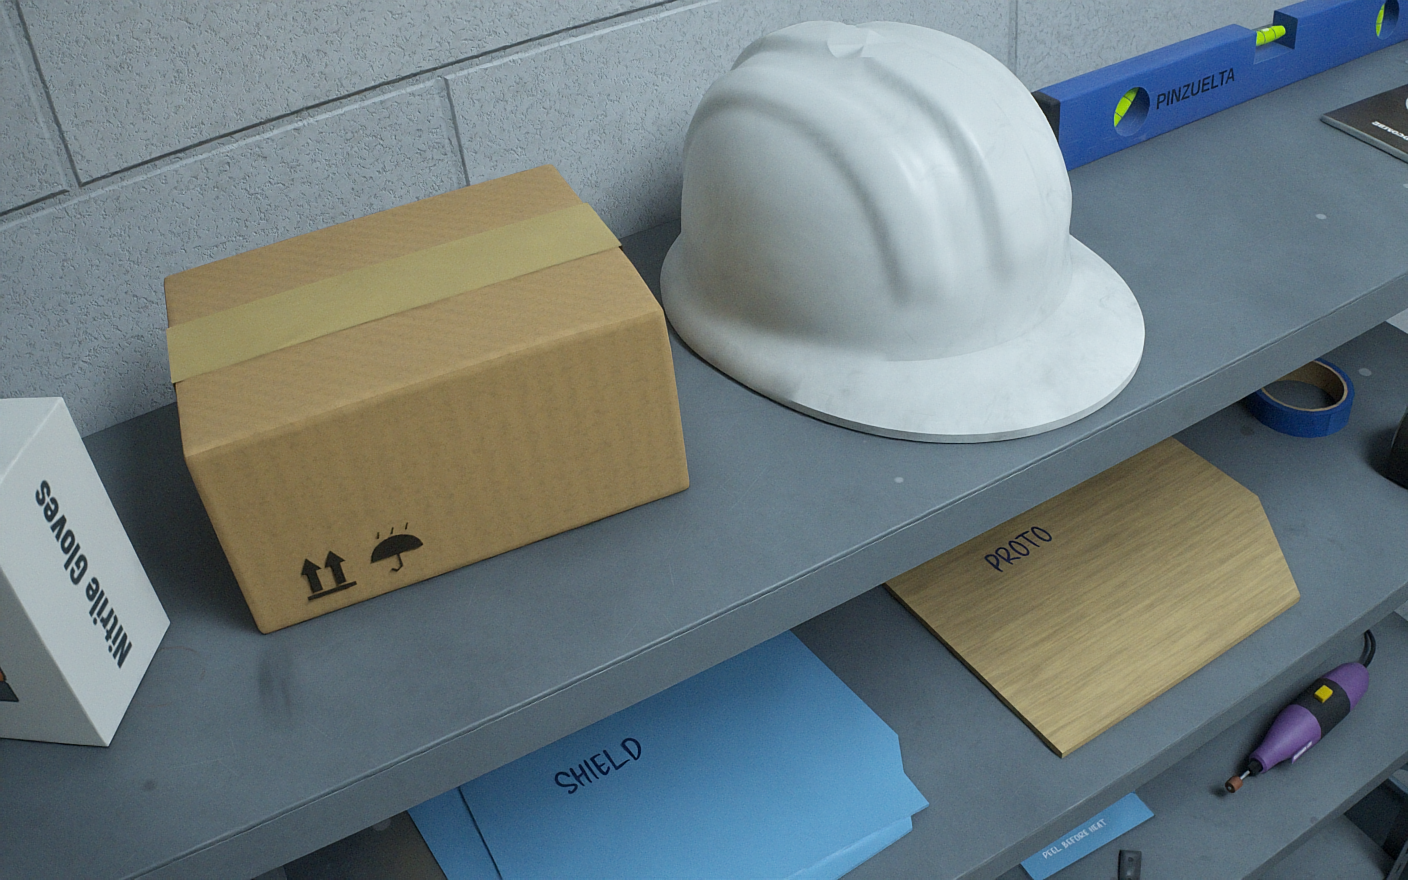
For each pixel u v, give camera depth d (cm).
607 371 52.7
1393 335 115.3
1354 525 96.0
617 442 54.9
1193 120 83.4
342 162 68.4
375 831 82.6
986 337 60.8
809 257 59.7
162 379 69.3
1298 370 110.6
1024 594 93.5
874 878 76.5
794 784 82.1
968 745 83.9
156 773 47.4
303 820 46.5
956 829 78.7
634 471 56.2
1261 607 89.7
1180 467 102.8
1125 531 97.6
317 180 68.2
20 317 63.3
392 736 48.2
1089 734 82.7
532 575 54.7
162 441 65.3
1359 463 101.6
